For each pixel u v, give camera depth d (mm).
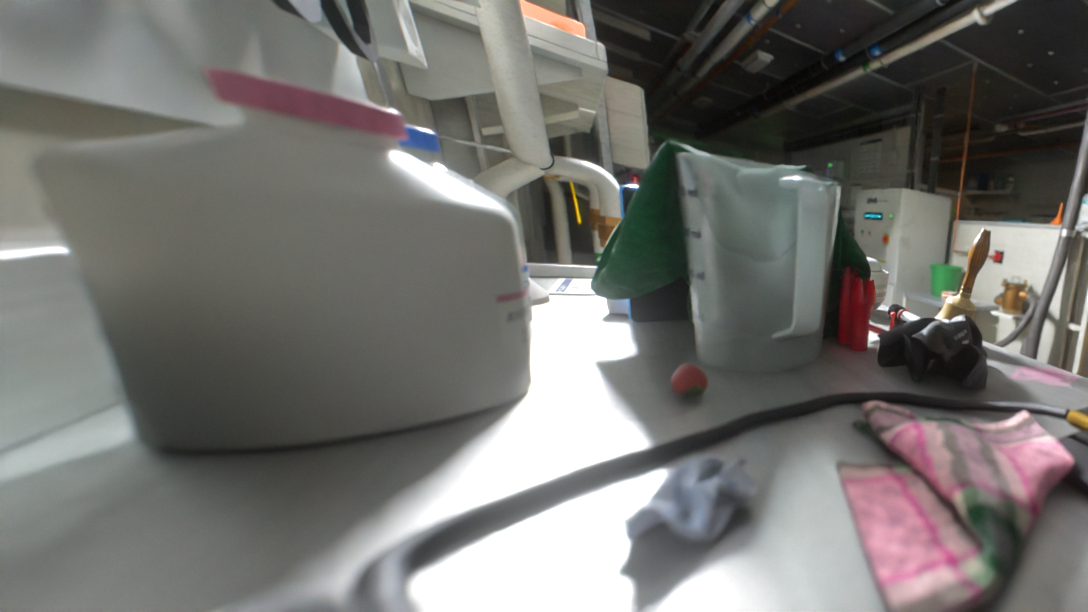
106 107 330
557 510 205
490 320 280
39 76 281
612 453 250
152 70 338
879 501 214
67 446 250
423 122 879
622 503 211
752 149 6813
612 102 1884
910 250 2819
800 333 353
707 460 221
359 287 241
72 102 315
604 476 230
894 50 2395
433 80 834
